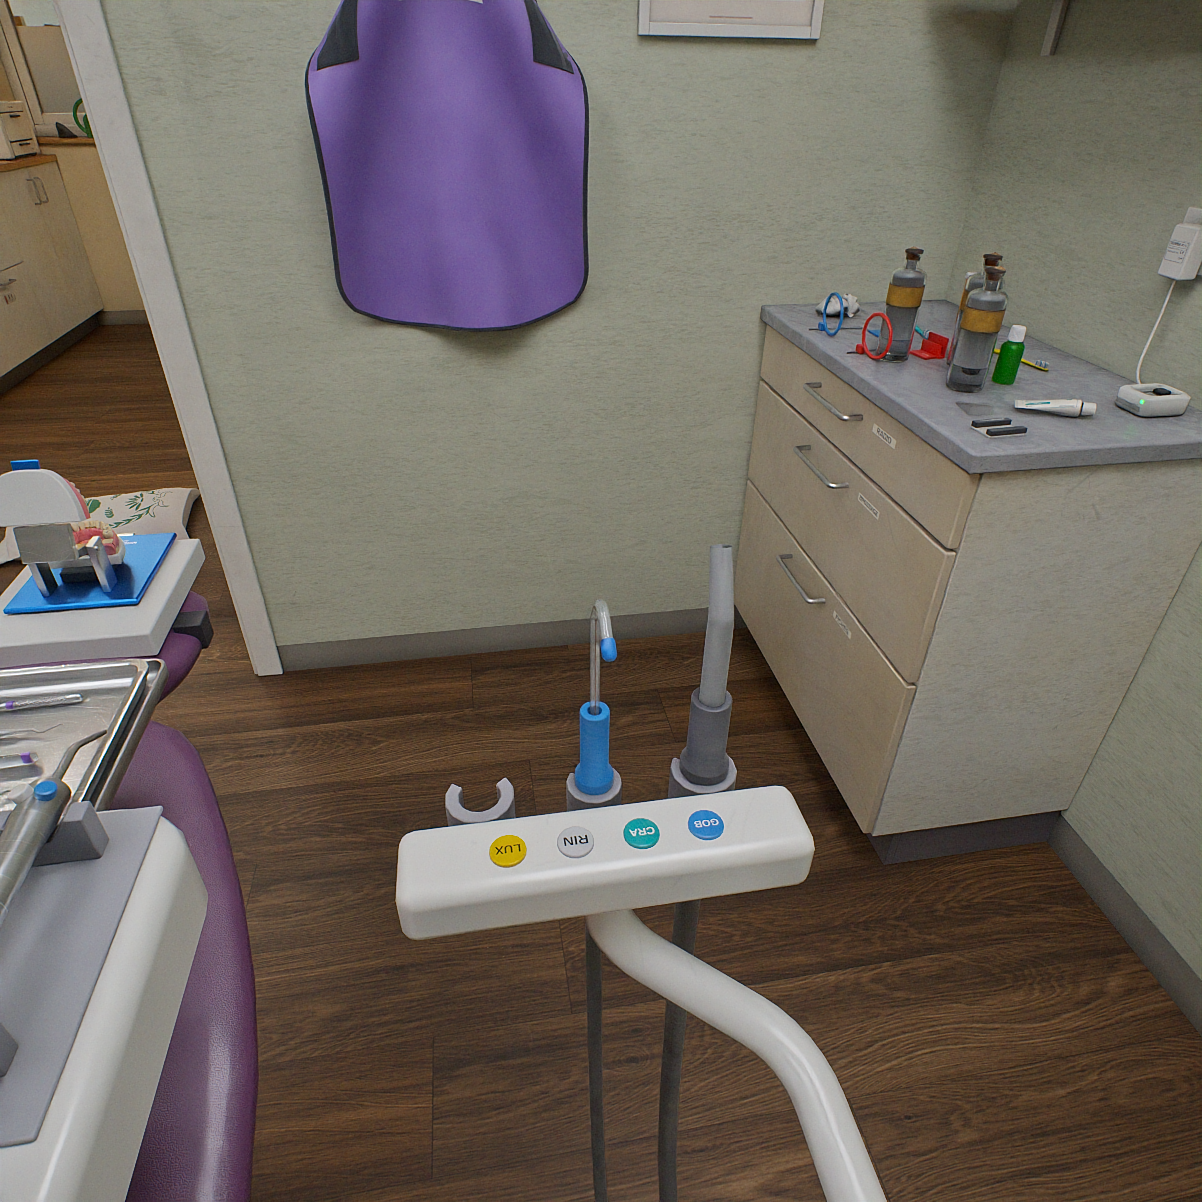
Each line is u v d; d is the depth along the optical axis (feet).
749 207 5.080
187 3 4.063
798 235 5.229
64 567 2.776
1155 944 4.266
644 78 4.590
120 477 9.507
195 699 6.121
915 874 4.833
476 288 4.851
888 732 4.230
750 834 1.533
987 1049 3.957
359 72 4.118
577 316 5.271
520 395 5.502
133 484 9.347
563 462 5.837
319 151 4.198
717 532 6.411
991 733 4.314
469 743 5.748
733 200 5.040
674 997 1.644
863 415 4.210
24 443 10.355
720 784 1.676
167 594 2.776
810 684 5.215
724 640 1.494
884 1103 3.741
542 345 5.337
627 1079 3.818
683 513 6.256
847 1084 3.811
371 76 4.198
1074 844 4.810
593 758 1.601
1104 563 3.761
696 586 6.674
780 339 5.227
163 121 4.314
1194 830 3.972
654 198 4.953
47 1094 0.944
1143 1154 3.574
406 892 1.419
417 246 4.812
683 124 4.755
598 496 6.043
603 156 4.775
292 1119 3.655
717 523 6.363
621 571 6.459
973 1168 3.520
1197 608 3.850
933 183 5.194
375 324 5.080
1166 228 3.844
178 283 4.758
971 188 5.254
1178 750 4.026
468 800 5.291
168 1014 1.168
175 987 1.200
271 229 4.686
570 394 5.560
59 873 1.207
